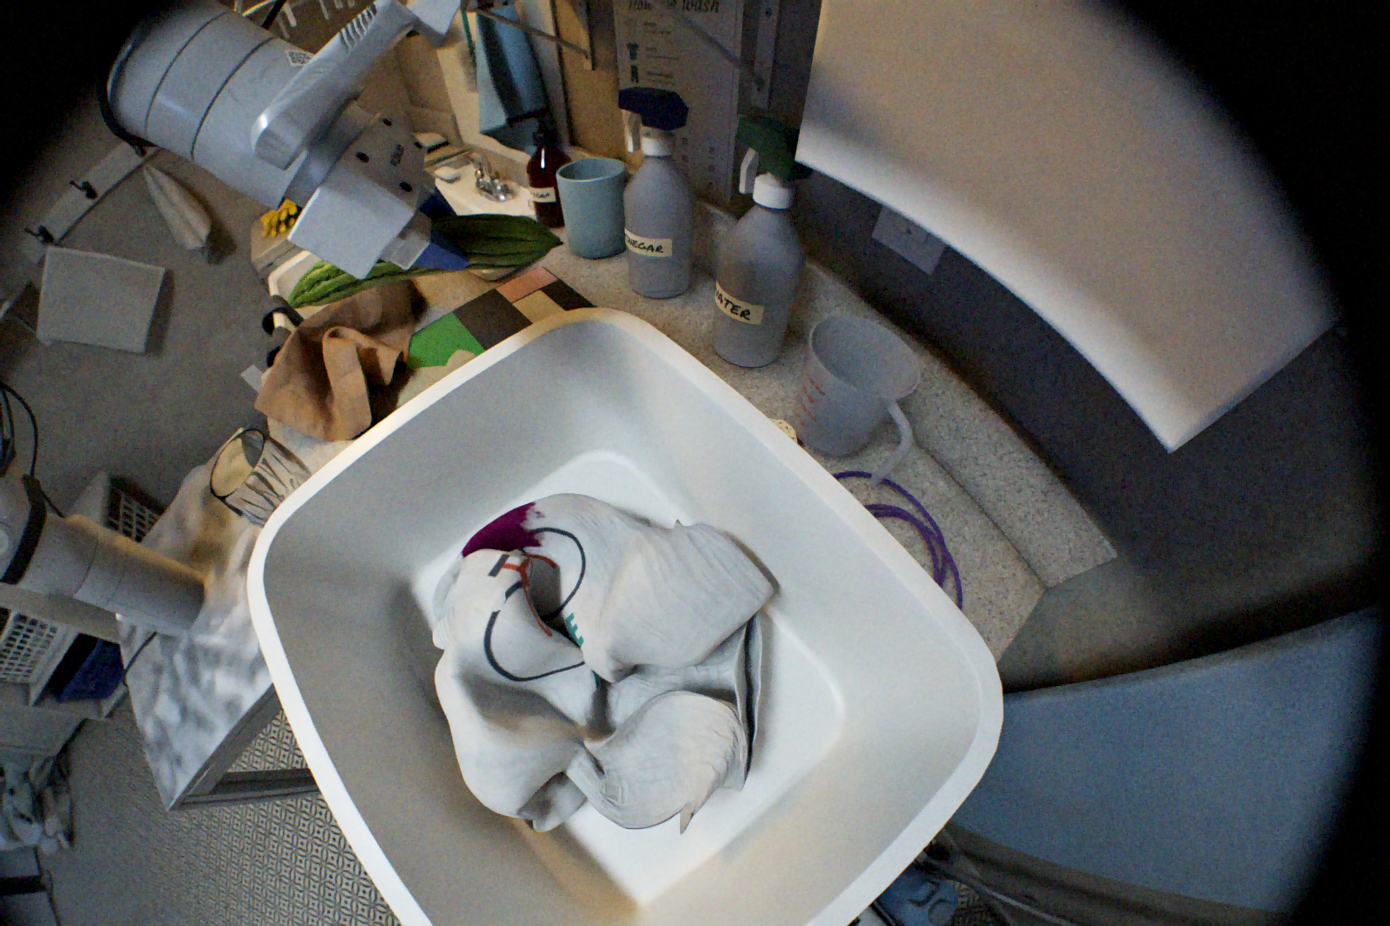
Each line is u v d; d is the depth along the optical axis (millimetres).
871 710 294
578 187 433
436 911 173
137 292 647
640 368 305
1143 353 114
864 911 813
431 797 246
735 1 203
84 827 921
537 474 394
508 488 382
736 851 273
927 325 339
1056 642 394
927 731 228
